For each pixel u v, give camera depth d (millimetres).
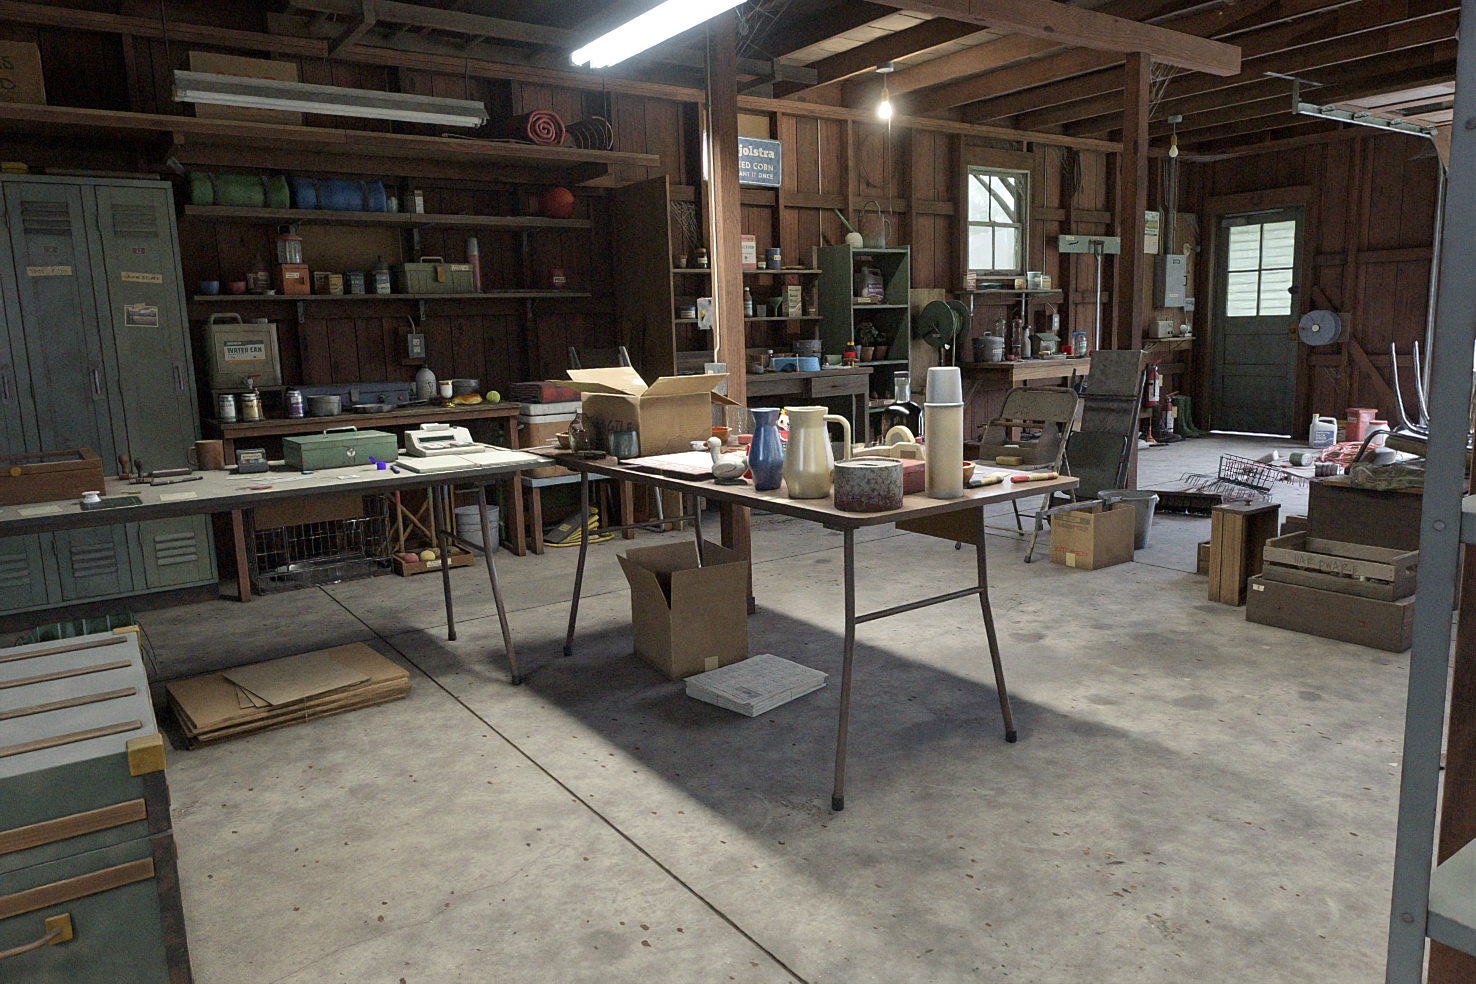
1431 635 958
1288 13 5064
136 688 1893
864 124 7090
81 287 4120
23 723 1734
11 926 1545
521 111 5667
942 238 7674
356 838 2342
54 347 4090
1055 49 6085
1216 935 1876
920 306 7468
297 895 2109
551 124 5176
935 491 2330
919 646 3592
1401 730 2754
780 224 6674
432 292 5148
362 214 4841
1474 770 1320
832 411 6921
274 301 5002
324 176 5069
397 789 2589
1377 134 8176
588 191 5905
